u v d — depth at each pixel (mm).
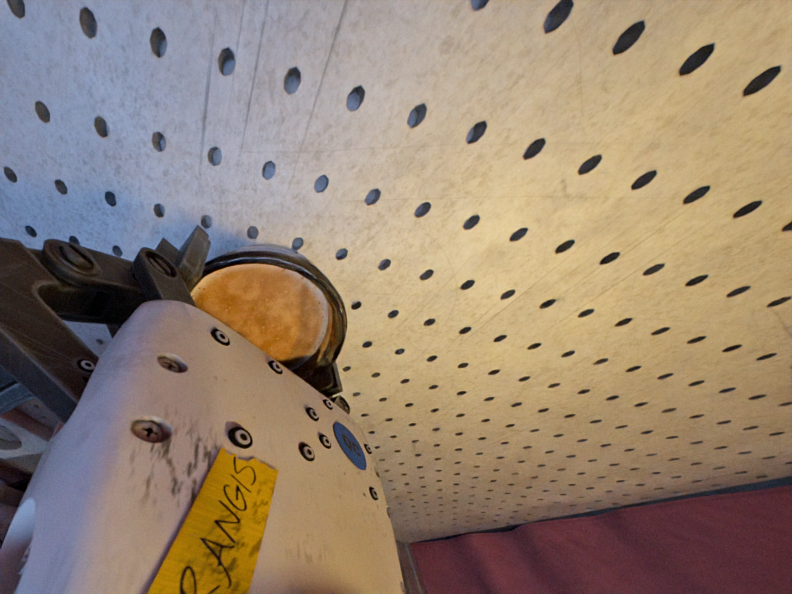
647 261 128
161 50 100
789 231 113
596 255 128
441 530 520
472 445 271
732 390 181
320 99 99
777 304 136
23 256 51
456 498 385
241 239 141
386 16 84
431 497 393
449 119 99
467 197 116
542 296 146
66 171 126
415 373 202
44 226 147
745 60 83
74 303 62
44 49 97
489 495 363
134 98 104
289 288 107
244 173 119
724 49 82
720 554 277
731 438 218
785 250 118
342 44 89
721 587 271
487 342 173
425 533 550
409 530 546
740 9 76
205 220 143
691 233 117
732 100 89
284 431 54
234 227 137
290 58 92
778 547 253
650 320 150
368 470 81
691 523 298
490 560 471
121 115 109
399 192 118
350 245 137
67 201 136
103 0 87
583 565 363
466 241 130
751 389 178
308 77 95
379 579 54
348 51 90
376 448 298
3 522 111
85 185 130
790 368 163
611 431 229
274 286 107
